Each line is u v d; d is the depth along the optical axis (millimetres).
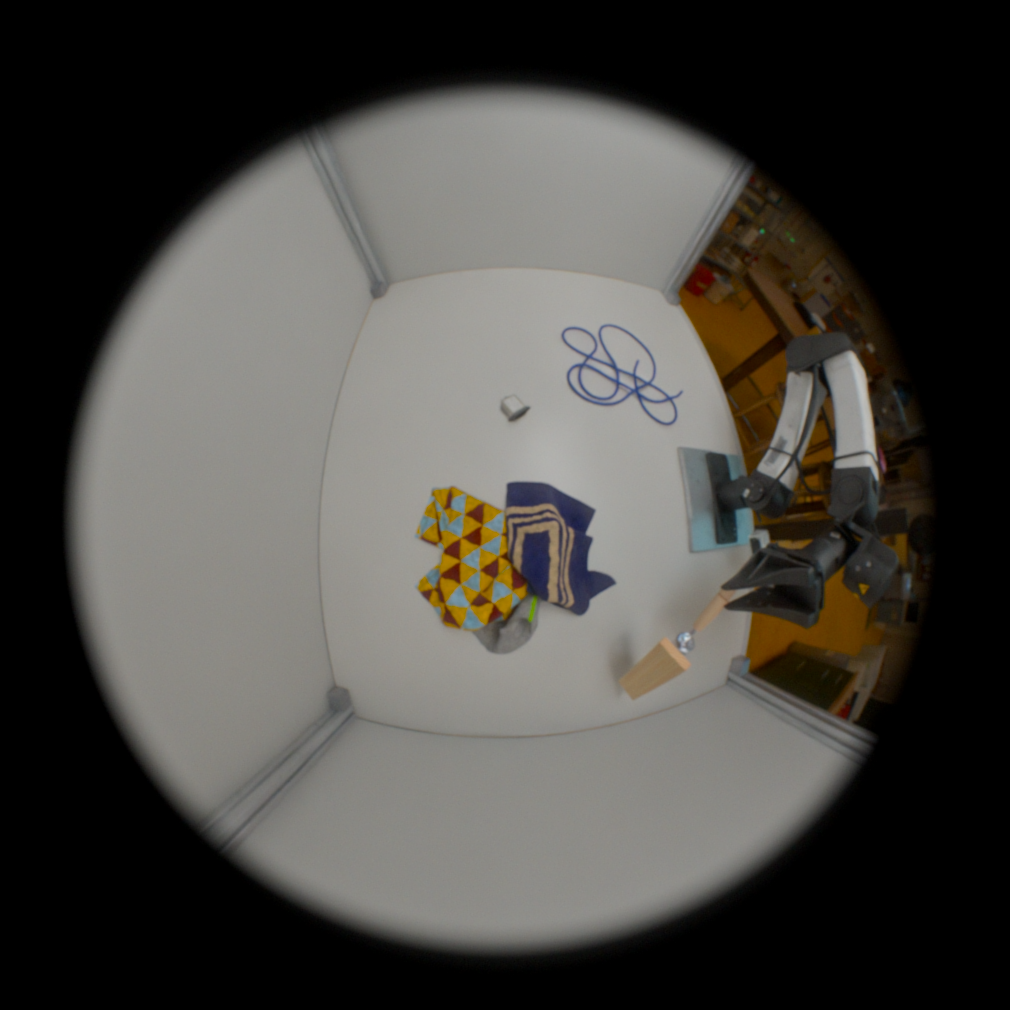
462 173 160
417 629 363
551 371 405
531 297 432
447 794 197
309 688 278
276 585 264
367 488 389
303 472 338
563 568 322
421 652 358
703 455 371
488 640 352
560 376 404
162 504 87
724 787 104
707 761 165
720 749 174
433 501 379
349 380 416
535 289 436
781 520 975
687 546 367
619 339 415
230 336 127
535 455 388
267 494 256
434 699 348
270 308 171
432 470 389
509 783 224
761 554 189
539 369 406
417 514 382
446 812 164
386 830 114
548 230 320
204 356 102
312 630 329
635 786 176
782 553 154
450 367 411
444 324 426
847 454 83
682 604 356
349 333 397
